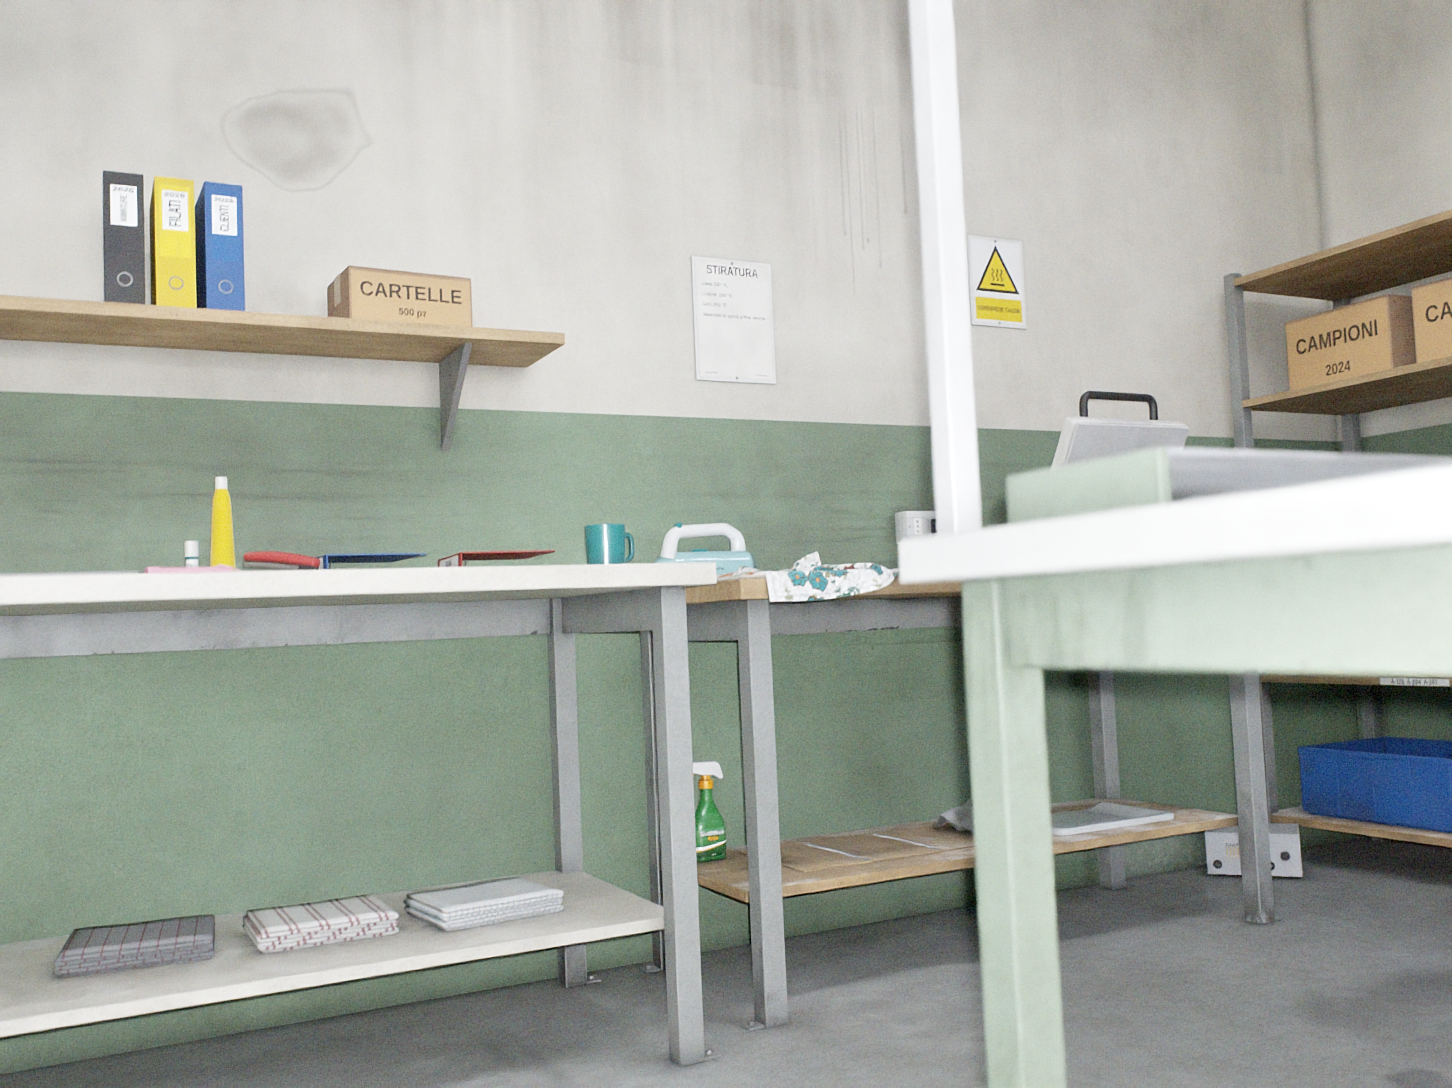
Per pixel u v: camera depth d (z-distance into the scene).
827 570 2.685
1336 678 3.642
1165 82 4.001
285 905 2.653
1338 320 3.779
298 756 2.686
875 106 3.486
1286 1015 2.419
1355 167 4.176
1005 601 1.144
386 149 2.864
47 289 2.535
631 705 3.035
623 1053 2.368
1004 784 1.133
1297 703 4.069
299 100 2.785
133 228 2.406
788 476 3.277
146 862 2.541
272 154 2.751
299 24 2.797
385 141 2.865
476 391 2.918
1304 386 3.891
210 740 2.611
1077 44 3.843
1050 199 3.749
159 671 2.577
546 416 2.991
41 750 2.472
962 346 1.201
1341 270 3.816
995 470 3.584
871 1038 2.391
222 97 2.712
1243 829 3.143
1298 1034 2.312
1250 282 3.913
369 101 2.855
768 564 3.232
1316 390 3.689
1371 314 3.678
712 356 3.196
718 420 3.196
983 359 3.593
